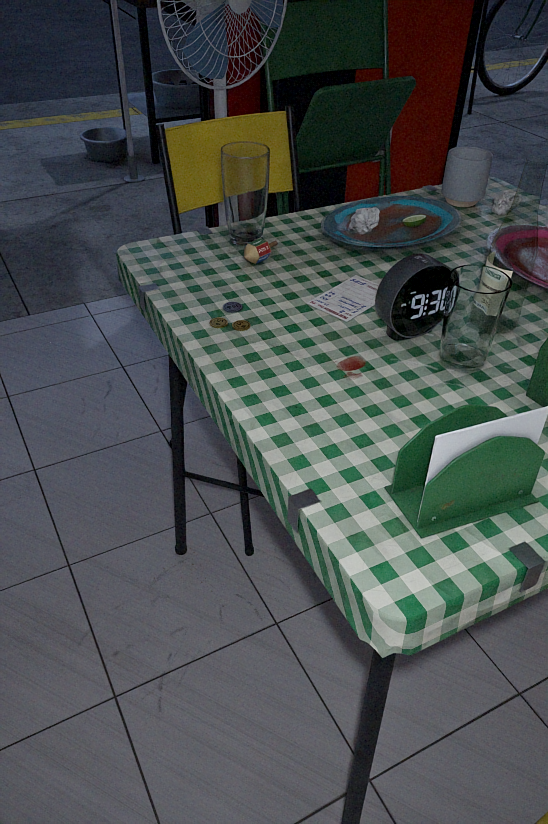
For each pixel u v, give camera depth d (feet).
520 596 2.142
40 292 8.158
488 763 3.990
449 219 3.929
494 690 4.336
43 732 4.078
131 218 9.891
